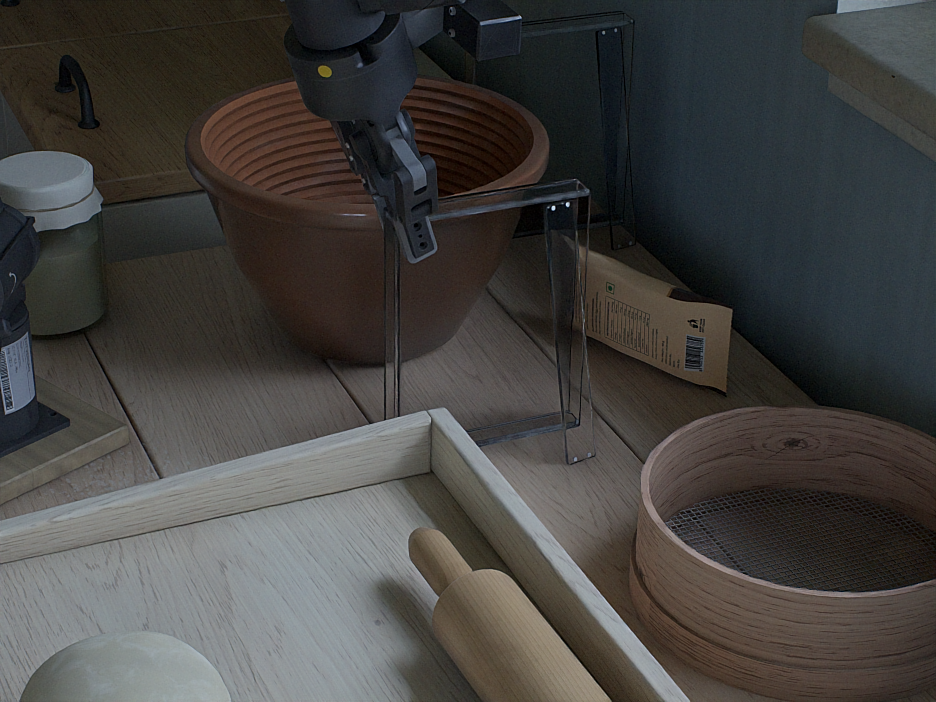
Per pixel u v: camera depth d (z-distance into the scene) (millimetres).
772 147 1562
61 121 1973
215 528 1327
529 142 1561
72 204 1546
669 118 1713
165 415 1491
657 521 1243
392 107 1272
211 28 2207
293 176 1645
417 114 1653
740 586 1195
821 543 1360
